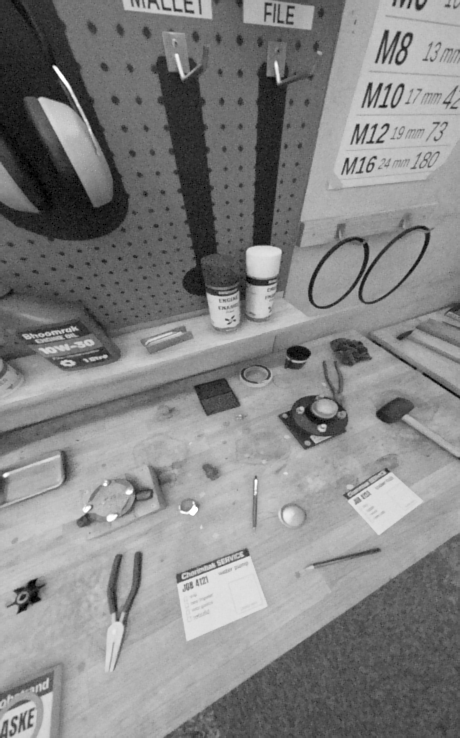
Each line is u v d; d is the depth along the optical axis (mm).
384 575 460
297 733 780
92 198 262
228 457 627
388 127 406
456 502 547
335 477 588
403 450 635
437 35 331
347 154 417
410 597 1000
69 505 551
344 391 776
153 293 476
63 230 334
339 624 948
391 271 786
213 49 254
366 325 1077
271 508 542
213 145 320
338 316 860
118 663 388
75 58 226
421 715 801
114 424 700
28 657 394
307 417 604
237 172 358
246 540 501
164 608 432
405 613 968
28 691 358
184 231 399
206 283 432
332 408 550
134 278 434
